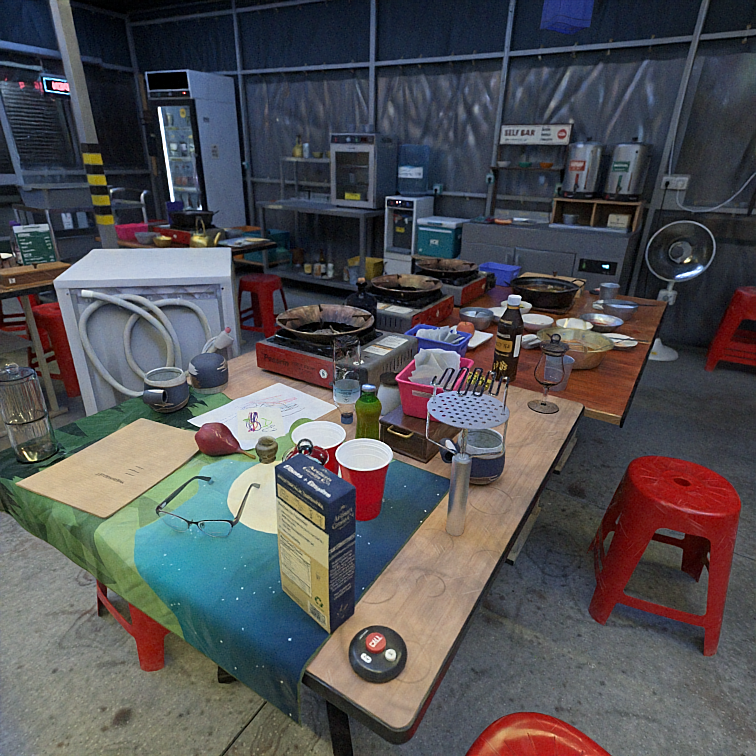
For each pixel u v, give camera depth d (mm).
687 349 3860
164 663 1431
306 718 1302
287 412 1191
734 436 2673
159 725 1282
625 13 3450
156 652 1397
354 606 675
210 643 700
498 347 1394
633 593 1699
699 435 2672
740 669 1466
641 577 1764
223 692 1359
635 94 3553
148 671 1408
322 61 4703
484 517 870
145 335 1973
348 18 4435
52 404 2659
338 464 895
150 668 1406
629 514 1491
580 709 1344
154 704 1329
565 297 2051
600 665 1459
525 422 1182
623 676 1431
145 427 1110
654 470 1552
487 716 1319
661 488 1469
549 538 1926
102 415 1161
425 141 4468
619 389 1411
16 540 1857
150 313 1944
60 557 1784
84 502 873
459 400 767
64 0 2365
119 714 1306
